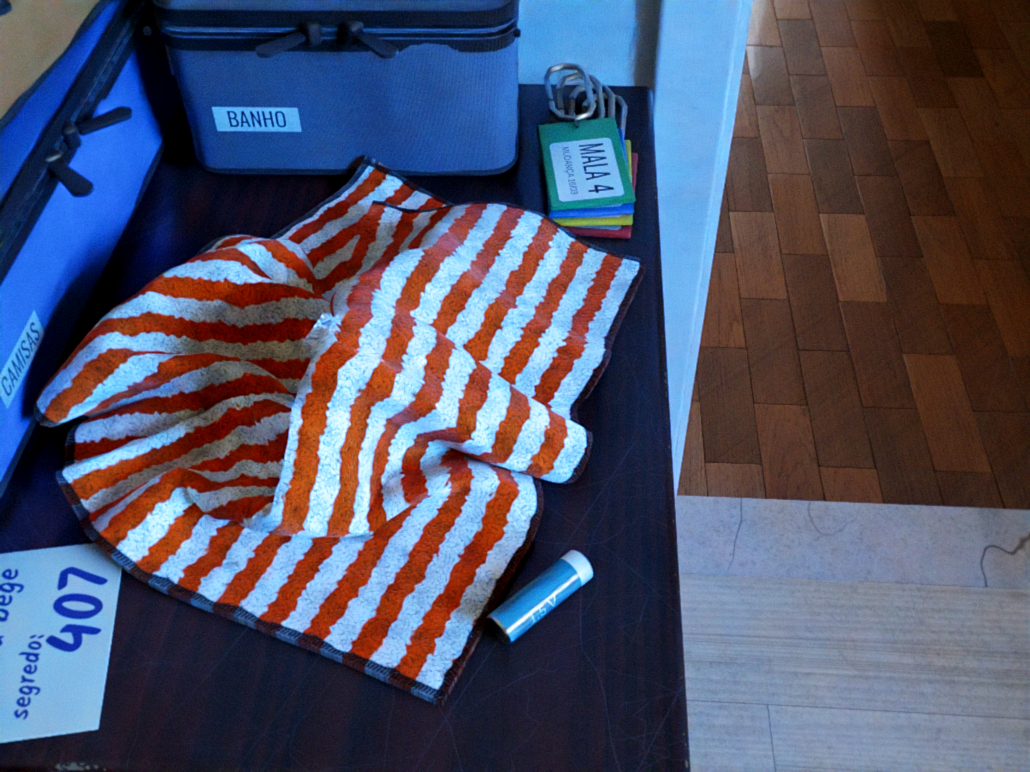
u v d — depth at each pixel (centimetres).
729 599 123.6
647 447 52.4
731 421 142.5
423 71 61.8
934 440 139.8
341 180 68.0
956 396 145.2
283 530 46.3
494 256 58.5
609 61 78.4
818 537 129.3
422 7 59.9
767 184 178.9
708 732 112.5
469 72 61.9
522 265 58.8
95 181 58.4
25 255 51.8
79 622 45.9
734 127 190.7
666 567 47.6
